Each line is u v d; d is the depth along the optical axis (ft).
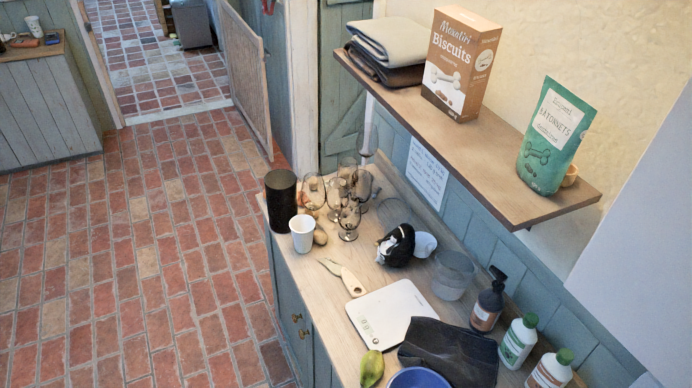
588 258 2.400
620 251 2.205
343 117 9.113
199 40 14.629
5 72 8.418
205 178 9.820
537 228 3.426
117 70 13.618
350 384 3.535
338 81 8.518
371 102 5.362
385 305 4.026
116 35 15.592
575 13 2.664
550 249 3.356
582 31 2.650
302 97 8.526
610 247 2.253
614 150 2.657
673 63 2.241
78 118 9.512
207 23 14.391
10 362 6.571
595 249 2.342
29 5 8.880
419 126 3.302
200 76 13.415
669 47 2.238
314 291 4.198
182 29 14.194
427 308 4.010
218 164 10.204
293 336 5.896
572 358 3.065
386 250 4.276
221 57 14.435
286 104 9.096
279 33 8.242
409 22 3.939
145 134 11.068
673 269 1.980
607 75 2.577
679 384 2.100
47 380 6.376
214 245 8.355
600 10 2.517
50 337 6.885
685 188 1.842
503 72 3.330
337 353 3.731
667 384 2.159
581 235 3.051
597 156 2.774
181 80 13.202
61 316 7.159
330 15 7.589
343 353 3.732
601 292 2.379
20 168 9.844
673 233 1.937
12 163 9.543
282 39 8.168
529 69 3.098
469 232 4.242
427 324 3.831
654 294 2.097
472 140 3.177
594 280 2.401
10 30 9.015
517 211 2.630
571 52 2.753
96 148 10.098
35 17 8.856
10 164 9.539
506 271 3.877
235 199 9.323
